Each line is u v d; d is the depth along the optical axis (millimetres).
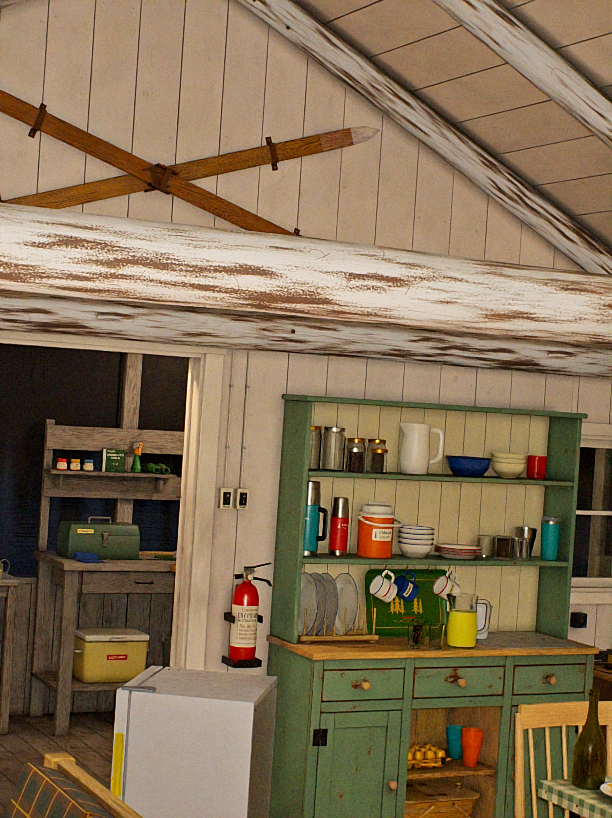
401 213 6335
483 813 6257
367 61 6110
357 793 5882
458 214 6458
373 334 6137
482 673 6107
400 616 6340
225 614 6031
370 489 6305
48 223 2923
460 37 5624
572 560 6516
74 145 5669
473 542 6537
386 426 6328
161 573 8165
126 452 8609
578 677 6317
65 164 5695
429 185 6390
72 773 4108
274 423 6112
